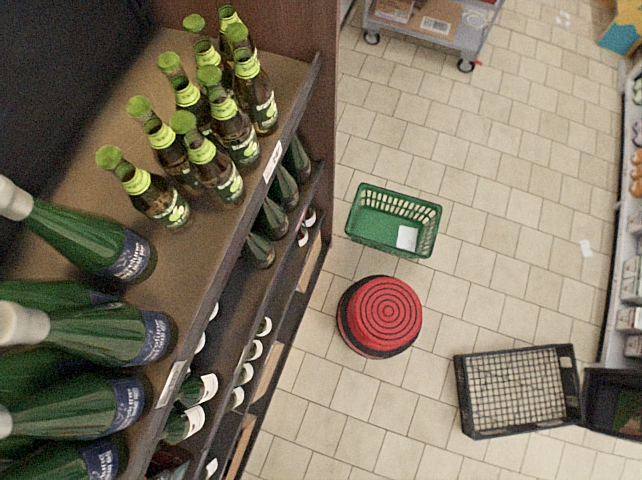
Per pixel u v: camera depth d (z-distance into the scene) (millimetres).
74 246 414
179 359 510
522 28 2559
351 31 2534
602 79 2423
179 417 726
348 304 1746
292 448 1741
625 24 2252
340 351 1882
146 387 508
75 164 647
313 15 596
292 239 1015
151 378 534
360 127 2289
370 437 1755
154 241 600
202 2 647
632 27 2244
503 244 2052
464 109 2329
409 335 1505
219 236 602
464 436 1749
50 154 626
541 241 2055
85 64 630
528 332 1901
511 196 2141
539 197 2139
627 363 1706
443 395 1811
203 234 604
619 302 1804
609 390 1588
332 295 1970
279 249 1028
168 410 537
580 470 1675
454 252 2039
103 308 402
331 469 1710
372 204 2130
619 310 1770
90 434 388
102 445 449
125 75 708
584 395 1743
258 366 1327
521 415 1773
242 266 1014
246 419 1544
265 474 1703
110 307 414
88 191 629
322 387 1829
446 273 2003
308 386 1831
